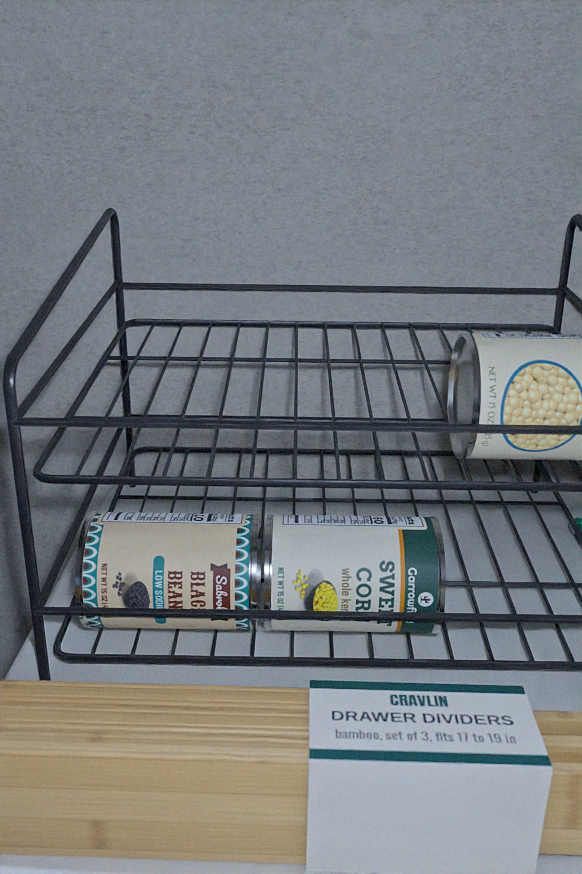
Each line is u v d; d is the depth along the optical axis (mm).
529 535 708
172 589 498
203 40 682
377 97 695
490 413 452
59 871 292
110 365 791
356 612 496
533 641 565
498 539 700
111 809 383
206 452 774
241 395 799
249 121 705
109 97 701
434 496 778
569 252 701
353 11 671
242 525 516
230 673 528
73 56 689
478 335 474
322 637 566
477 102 694
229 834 387
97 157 719
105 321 775
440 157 712
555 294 754
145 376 795
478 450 469
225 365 788
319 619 495
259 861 393
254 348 781
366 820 378
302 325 726
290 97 697
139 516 525
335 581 497
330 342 777
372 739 378
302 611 496
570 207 724
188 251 748
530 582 591
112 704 405
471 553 677
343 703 401
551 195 721
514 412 452
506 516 741
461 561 610
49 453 495
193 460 827
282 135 708
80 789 379
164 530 512
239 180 723
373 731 383
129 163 721
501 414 453
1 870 292
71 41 685
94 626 520
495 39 676
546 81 687
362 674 529
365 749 372
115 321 775
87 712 398
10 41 686
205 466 829
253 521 521
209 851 392
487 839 381
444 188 721
